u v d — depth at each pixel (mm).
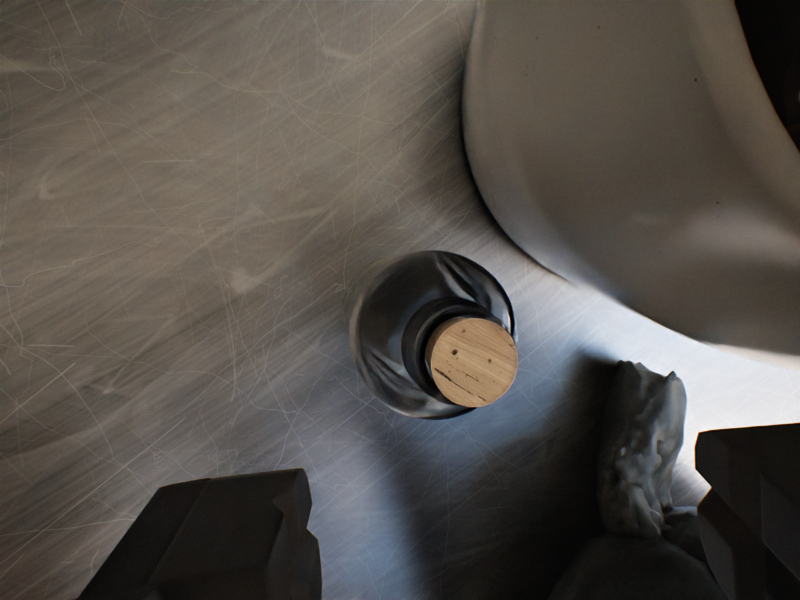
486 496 207
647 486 180
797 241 70
